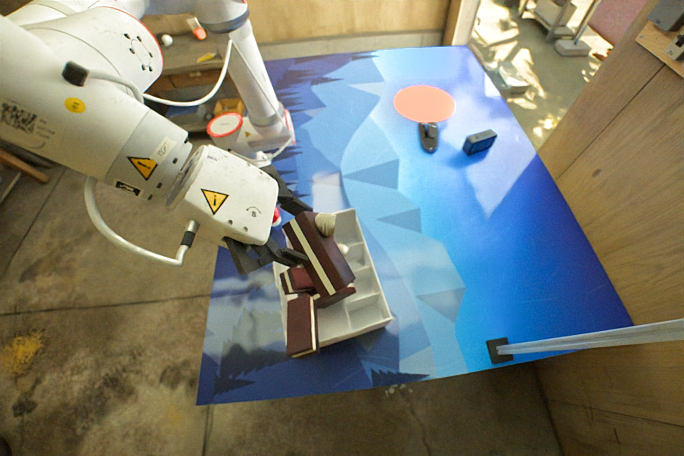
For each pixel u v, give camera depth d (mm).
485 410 1224
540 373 1254
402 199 882
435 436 1176
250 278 752
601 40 3114
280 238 816
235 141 769
